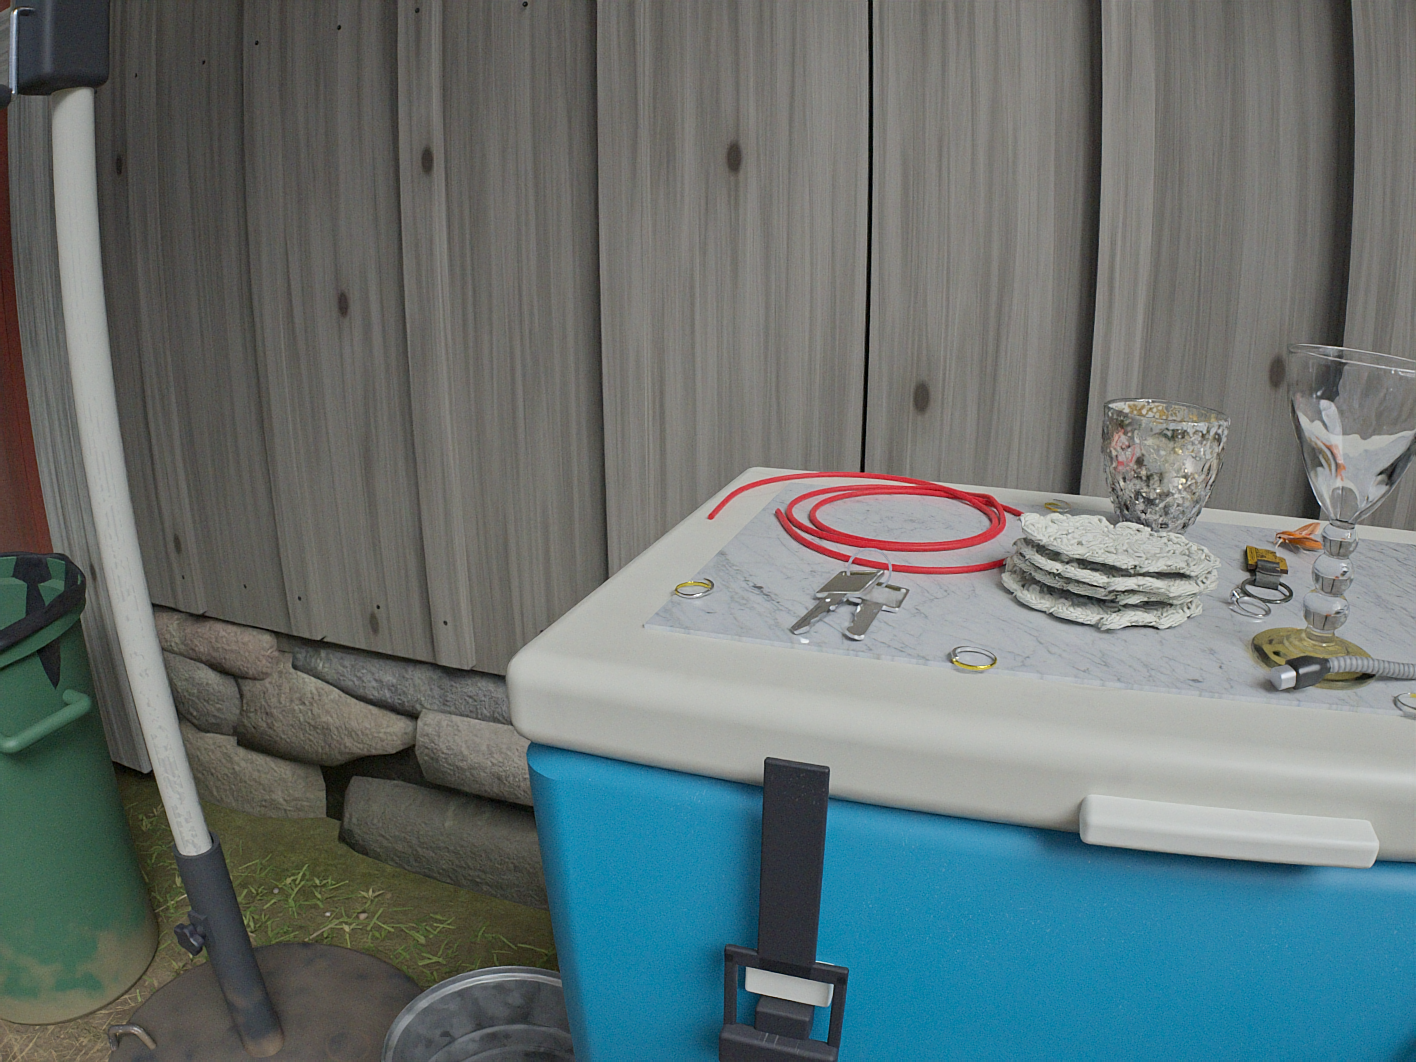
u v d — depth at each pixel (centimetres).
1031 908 35.8
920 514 60.0
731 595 46.8
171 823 83.6
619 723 39.6
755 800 39.2
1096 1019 36.5
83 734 101.8
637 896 42.5
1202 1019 34.7
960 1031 39.1
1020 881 35.5
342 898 132.0
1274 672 35.1
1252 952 33.0
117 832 108.5
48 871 95.3
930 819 37.0
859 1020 40.7
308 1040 97.3
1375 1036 32.1
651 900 42.3
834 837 37.7
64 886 97.4
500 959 121.9
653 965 43.8
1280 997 33.1
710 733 38.2
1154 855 33.9
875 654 40.2
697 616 44.3
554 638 42.5
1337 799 30.1
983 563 49.8
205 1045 94.4
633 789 40.7
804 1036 39.8
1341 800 30.0
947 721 35.3
